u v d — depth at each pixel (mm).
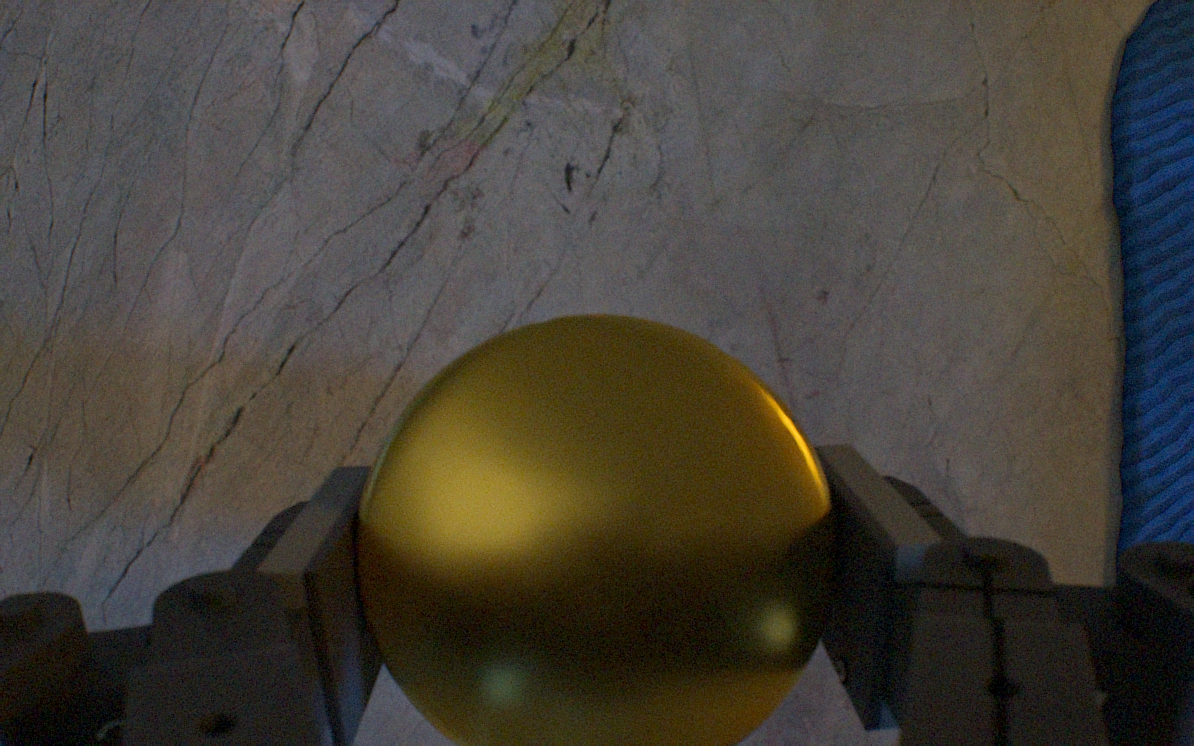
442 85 222
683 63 221
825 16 221
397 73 222
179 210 220
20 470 216
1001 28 221
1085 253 215
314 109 222
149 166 222
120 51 225
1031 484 211
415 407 99
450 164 220
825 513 98
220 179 221
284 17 224
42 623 71
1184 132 213
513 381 98
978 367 213
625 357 99
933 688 50
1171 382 208
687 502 96
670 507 95
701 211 218
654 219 218
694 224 218
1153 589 68
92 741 70
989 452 212
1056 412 212
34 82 225
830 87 220
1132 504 206
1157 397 208
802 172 218
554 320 101
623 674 94
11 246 221
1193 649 63
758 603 95
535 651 95
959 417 213
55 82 224
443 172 220
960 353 214
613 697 94
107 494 215
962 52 220
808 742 207
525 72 221
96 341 218
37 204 222
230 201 220
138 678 54
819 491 98
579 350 99
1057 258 215
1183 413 207
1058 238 216
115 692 70
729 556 95
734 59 221
